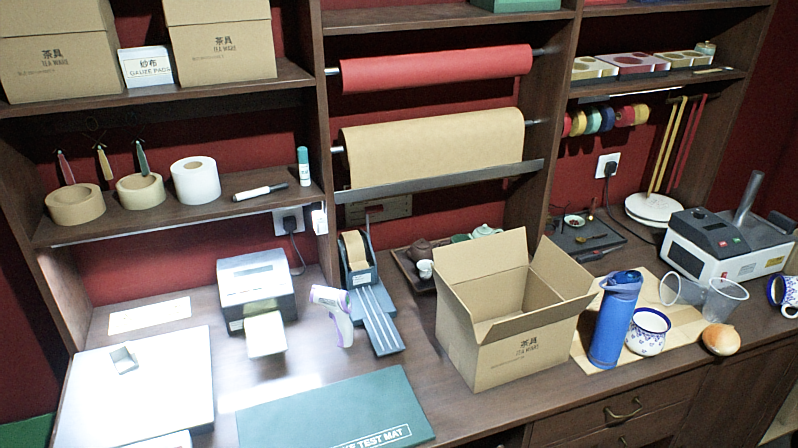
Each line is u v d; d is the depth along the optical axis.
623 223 1.779
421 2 1.293
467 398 1.152
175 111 1.209
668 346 1.280
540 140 1.455
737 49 1.530
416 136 1.327
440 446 1.057
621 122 1.540
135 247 1.363
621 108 1.530
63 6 0.908
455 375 1.208
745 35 1.499
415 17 1.149
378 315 1.339
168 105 1.197
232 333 1.315
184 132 1.258
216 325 1.348
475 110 1.502
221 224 1.413
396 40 1.320
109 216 1.156
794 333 1.354
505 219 1.730
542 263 1.276
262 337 1.242
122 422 1.042
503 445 1.290
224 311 1.272
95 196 1.138
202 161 1.219
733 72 1.505
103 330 1.331
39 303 1.350
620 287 1.091
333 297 1.206
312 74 1.122
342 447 1.037
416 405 1.124
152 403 1.082
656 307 1.404
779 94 1.904
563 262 1.213
